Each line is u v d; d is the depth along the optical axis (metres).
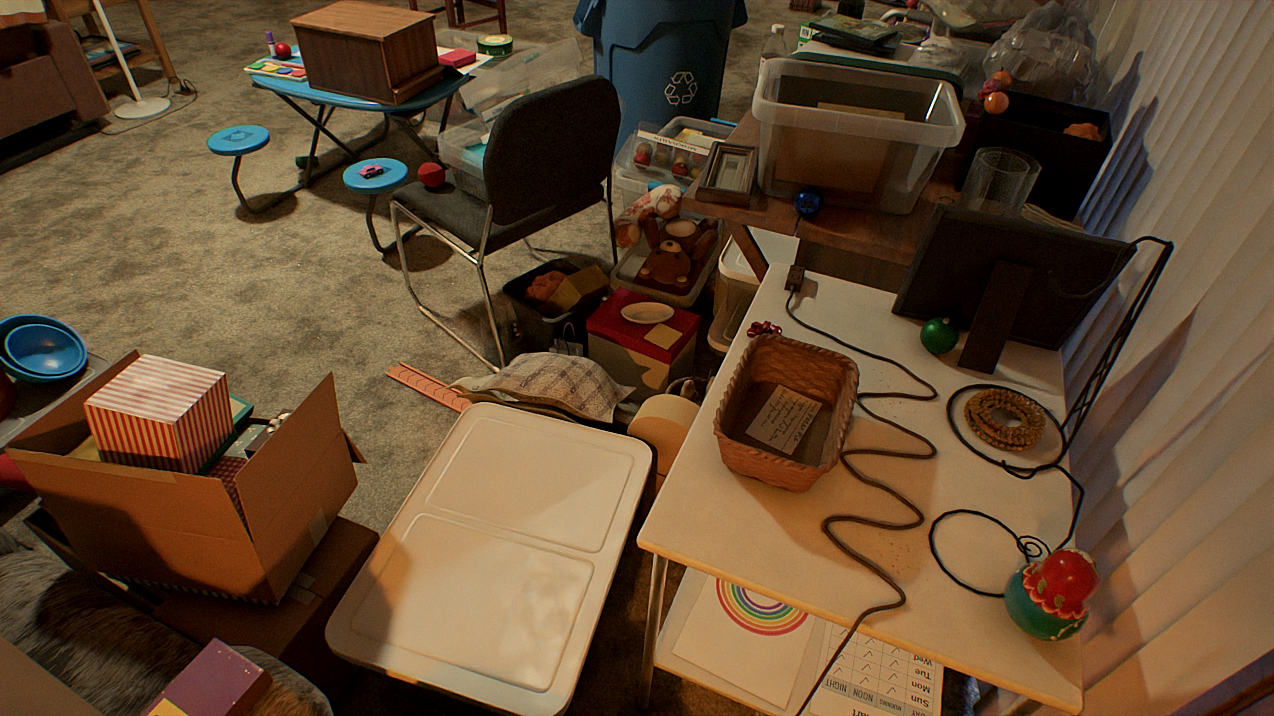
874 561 0.867
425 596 1.173
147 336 2.101
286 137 3.165
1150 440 1.008
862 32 1.692
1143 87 1.482
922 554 0.877
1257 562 0.679
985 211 1.412
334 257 2.450
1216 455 0.828
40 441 1.073
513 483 1.359
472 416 1.488
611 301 1.924
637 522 1.664
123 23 4.388
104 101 3.109
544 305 1.907
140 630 1.021
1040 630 0.752
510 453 1.415
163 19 4.459
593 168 1.819
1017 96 1.466
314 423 1.184
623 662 1.407
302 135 3.185
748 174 1.436
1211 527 0.796
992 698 1.270
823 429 1.023
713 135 3.113
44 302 2.207
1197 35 1.263
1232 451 0.801
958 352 1.179
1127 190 1.414
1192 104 1.208
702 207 1.405
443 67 2.366
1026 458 1.004
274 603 1.159
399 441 1.826
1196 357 0.933
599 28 2.663
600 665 1.401
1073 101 1.435
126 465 0.983
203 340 2.097
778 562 0.862
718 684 1.156
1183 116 1.231
